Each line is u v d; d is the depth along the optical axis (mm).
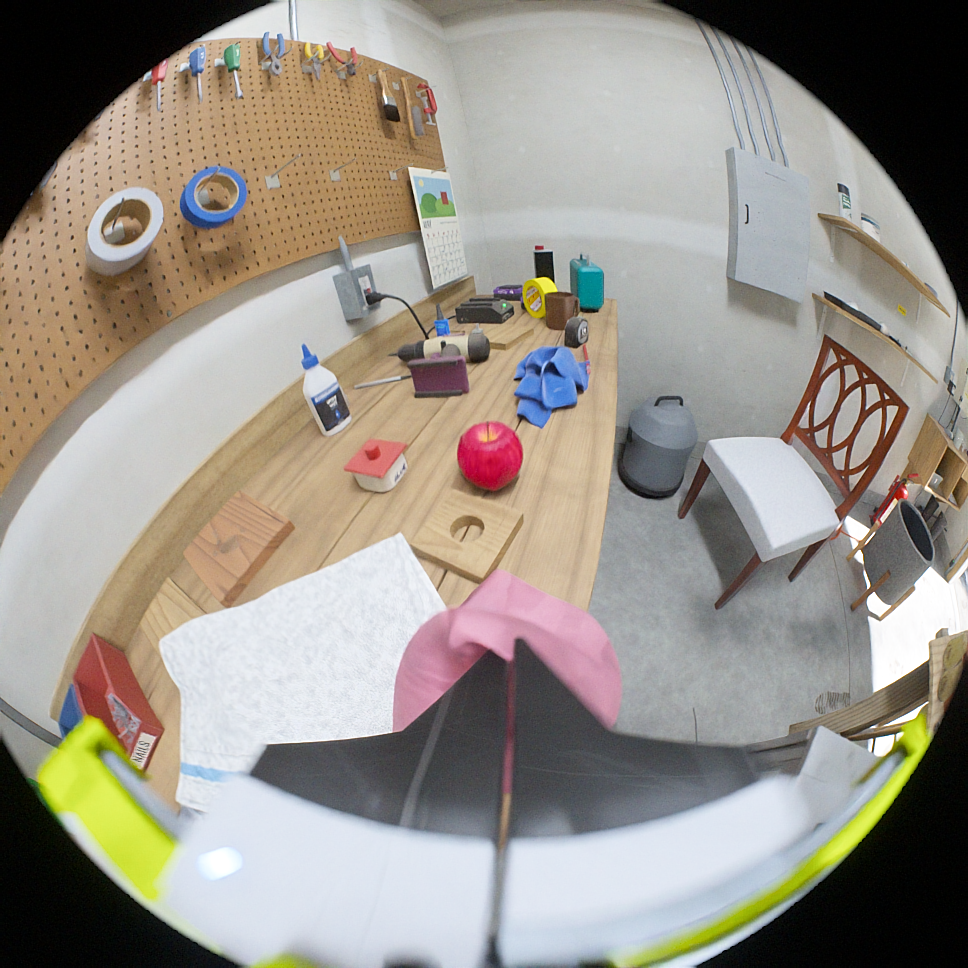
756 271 725
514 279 1346
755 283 763
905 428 567
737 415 1305
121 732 171
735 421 1332
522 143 813
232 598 331
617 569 1240
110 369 240
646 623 1052
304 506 440
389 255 733
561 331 780
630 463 1437
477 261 1211
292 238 439
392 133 505
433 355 654
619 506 1465
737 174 469
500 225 1161
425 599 304
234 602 334
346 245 566
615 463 1670
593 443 443
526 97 611
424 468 457
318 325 604
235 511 431
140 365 288
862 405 495
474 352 655
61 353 143
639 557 1256
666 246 939
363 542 378
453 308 1081
